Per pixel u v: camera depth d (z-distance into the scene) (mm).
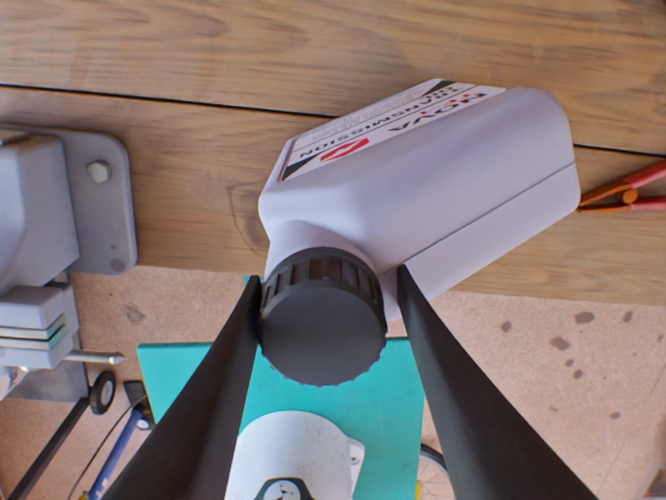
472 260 161
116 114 343
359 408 526
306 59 332
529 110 162
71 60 325
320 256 132
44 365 292
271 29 322
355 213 143
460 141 157
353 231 143
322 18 320
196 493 73
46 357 290
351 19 321
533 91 170
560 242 405
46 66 326
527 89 173
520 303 1466
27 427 1622
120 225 368
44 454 1202
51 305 285
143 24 317
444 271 157
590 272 420
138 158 359
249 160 363
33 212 305
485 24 326
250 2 314
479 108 176
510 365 1577
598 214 395
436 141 159
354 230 143
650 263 419
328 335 125
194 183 369
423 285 155
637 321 1517
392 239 145
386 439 550
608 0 321
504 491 66
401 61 335
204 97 341
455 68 338
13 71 327
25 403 1573
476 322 1491
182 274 1374
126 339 1469
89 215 363
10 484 1752
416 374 507
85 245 374
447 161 151
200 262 401
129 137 351
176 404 90
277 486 438
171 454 77
